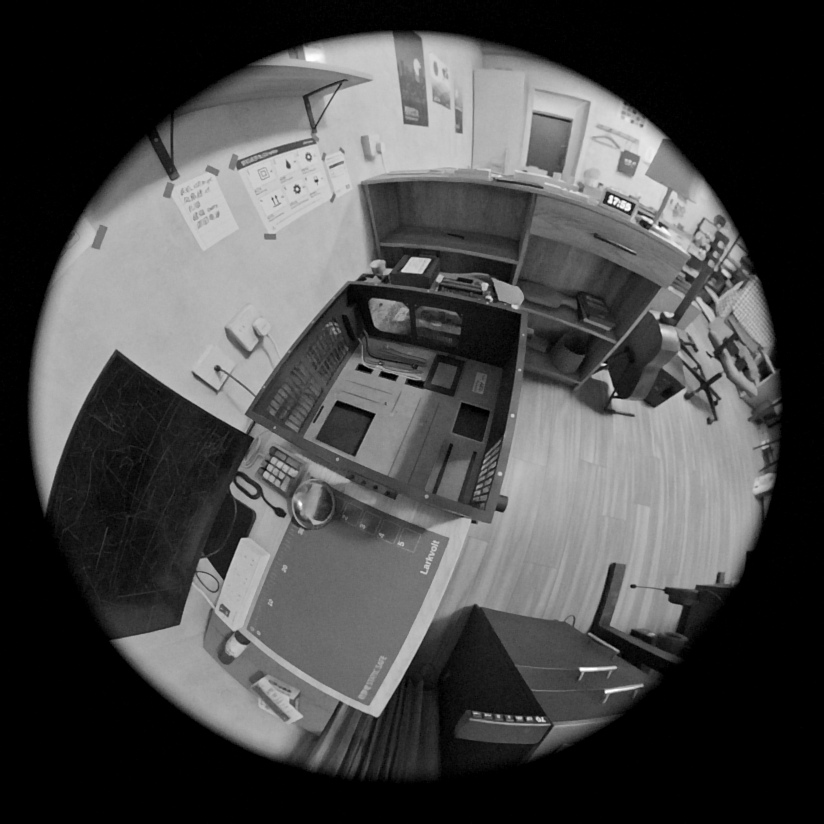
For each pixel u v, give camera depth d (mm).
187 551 272
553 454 947
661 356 586
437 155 959
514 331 406
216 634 331
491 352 486
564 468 907
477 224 775
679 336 1217
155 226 169
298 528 406
